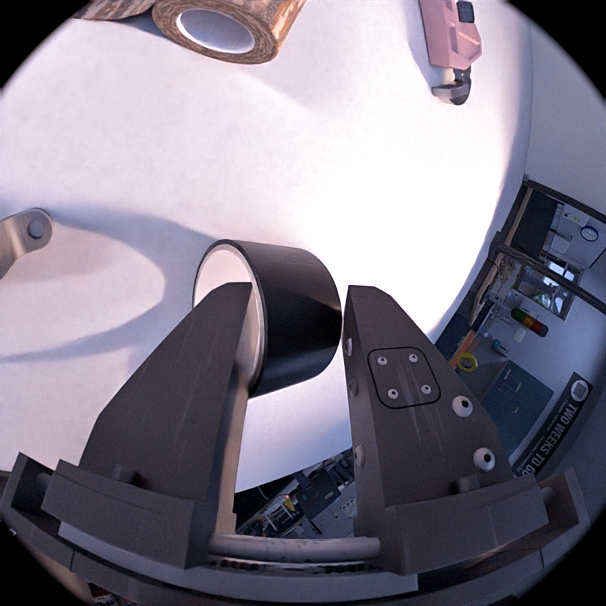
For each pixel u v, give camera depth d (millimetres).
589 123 269
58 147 52
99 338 97
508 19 147
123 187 76
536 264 511
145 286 102
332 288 99
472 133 221
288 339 81
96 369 102
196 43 55
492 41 155
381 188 170
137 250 92
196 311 79
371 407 55
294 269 90
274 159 110
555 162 451
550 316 2369
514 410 2111
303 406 279
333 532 2901
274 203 124
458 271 445
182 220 99
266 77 84
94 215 73
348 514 2920
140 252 93
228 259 111
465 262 454
